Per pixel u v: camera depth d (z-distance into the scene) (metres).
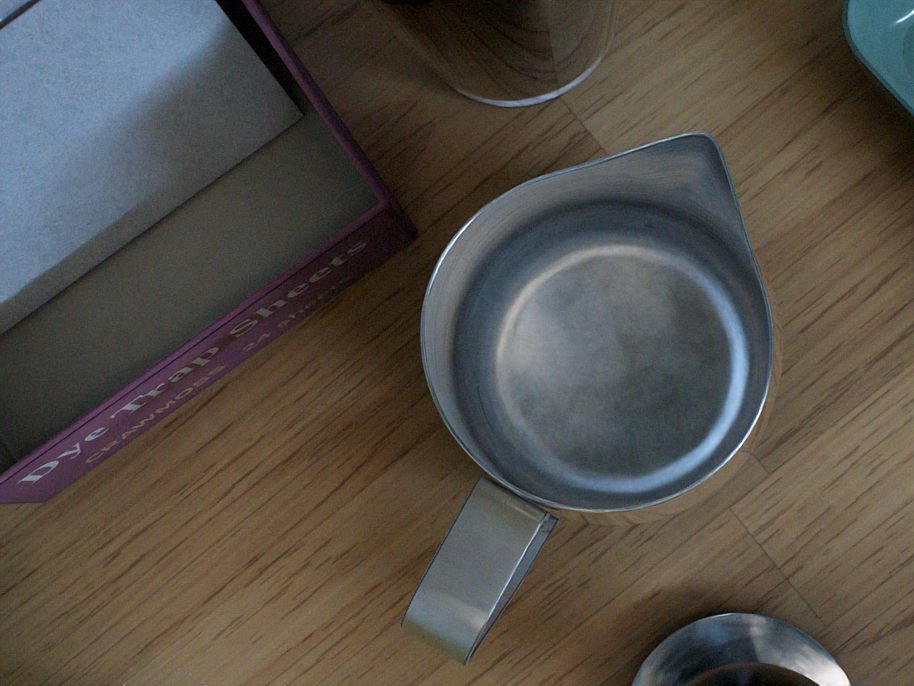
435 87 0.451
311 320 0.451
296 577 0.446
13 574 0.458
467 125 0.449
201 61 0.425
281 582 0.446
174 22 0.415
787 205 0.433
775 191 0.434
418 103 0.451
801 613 0.424
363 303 0.449
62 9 0.400
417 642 0.439
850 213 0.431
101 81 0.418
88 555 0.455
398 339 0.447
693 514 0.431
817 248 0.431
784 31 0.437
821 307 0.430
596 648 0.432
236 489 0.450
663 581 0.430
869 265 0.429
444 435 0.443
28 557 0.458
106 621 0.453
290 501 0.448
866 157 0.431
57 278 0.453
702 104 0.439
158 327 0.453
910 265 0.427
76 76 0.414
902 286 0.427
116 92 0.422
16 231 0.437
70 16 0.402
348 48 0.456
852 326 0.428
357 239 0.407
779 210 0.434
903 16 0.428
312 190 0.450
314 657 0.443
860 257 0.429
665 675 0.418
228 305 0.451
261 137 0.449
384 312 0.448
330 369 0.449
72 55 0.410
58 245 0.446
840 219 0.431
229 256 0.452
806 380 0.429
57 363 0.457
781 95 0.436
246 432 0.451
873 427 0.425
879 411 0.425
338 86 0.455
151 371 0.403
